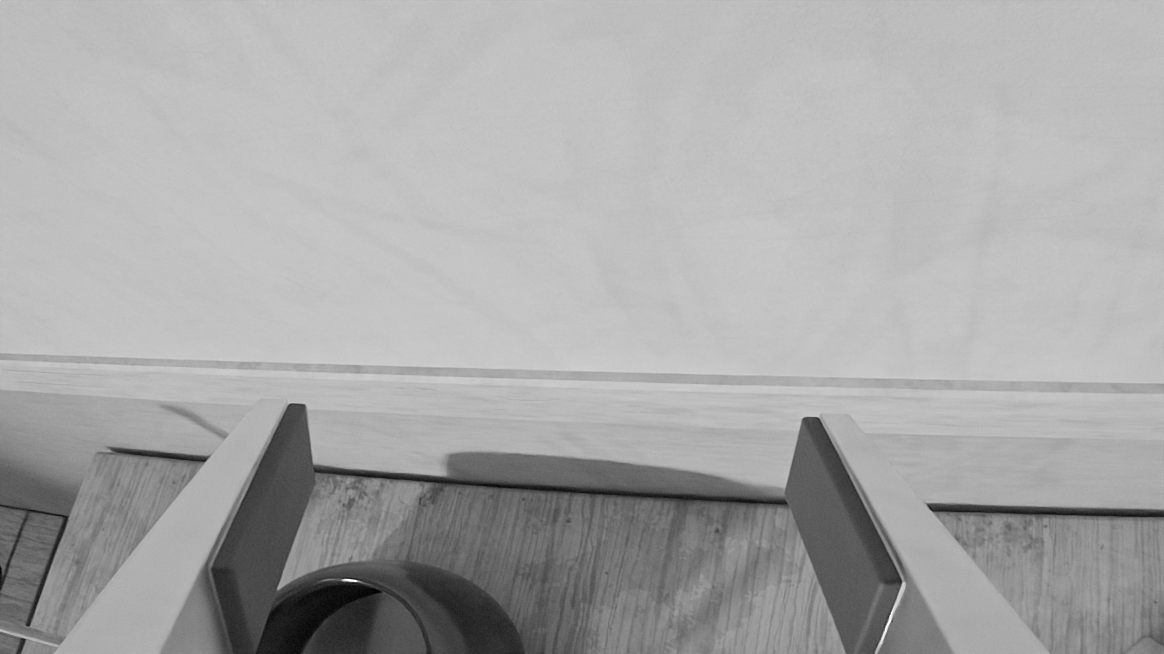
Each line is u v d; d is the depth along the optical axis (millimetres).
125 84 196
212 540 79
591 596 412
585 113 187
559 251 242
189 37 178
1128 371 256
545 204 222
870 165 189
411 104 192
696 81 173
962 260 217
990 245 209
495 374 322
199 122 207
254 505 87
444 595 375
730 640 386
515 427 379
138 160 226
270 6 167
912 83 164
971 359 264
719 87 174
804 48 161
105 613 68
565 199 218
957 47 153
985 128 172
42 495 777
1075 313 231
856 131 180
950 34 151
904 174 190
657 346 287
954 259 217
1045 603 360
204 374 359
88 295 316
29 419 509
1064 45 148
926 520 88
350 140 207
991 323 243
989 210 197
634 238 230
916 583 79
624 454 391
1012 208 194
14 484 753
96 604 69
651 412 325
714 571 404
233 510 85
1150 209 185
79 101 204
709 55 166
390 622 416
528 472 438
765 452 364
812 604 385
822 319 255
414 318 293
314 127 204
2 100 206
